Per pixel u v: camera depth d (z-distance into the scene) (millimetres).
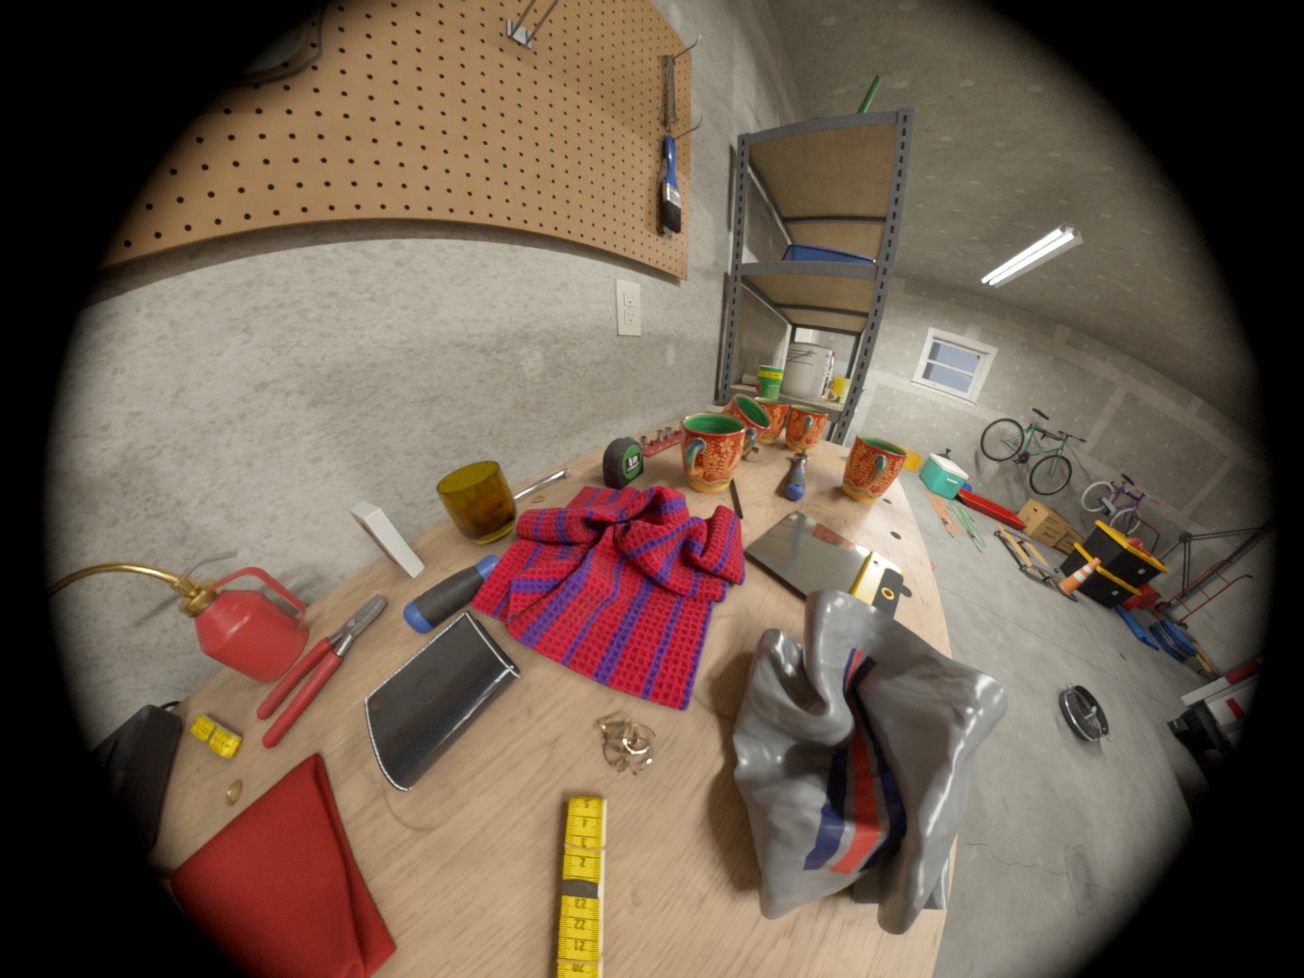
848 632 126
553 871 57
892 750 70
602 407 486
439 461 275
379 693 97
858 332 1067
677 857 67
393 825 50
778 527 271
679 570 216
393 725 83
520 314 272
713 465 299
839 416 620
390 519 240
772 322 1062
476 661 129
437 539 257
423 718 92
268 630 79
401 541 187
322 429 140
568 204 205
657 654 163
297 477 130
